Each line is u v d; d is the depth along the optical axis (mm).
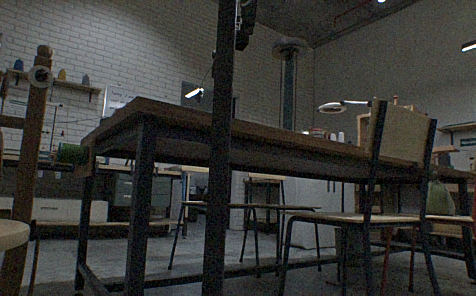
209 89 4457
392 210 4173
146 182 776
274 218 4727
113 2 3694
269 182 4143
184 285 1651
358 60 4994
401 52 4383
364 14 4648
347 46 5209
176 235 1981
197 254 2523
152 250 2599
